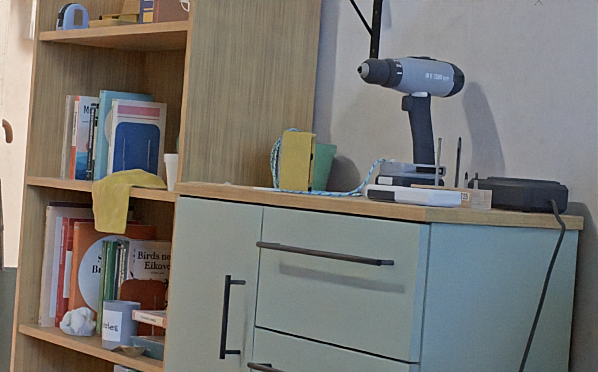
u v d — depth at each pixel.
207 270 2.863
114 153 3.438
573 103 2.538
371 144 2.997
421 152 2.700
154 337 3.251
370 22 3.021
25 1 5.127
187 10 3.149
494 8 2.715
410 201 2.414
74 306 3.544
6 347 4.927
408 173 2.662
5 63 4.842
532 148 2.615
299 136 2.794
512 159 2.655
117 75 3.714
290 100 3.116
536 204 2.463
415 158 2.705
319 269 2.560
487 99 2.718
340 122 3.088
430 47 2.860
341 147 3.080
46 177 3.609
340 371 2.496
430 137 2.703
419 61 2.676
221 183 3.049
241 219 2.773
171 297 2.971
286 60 3.107
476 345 2.406
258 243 2.649
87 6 3.667
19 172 5.148
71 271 3.549
